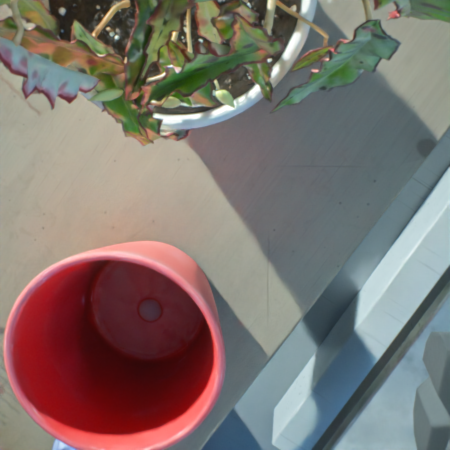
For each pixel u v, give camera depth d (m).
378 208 0.432
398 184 0.428
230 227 0.442
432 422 0.086
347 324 0.926
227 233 0.443
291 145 0.429
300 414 0.906
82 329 0.440
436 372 0.085
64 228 0.451
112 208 0.446
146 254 0.360
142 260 0.349
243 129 0.430
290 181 0.433
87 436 0.378
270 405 1.015
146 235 0.447
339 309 0.980
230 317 0.453
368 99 0.420
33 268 0.457
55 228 0.451
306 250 0.440
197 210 0.441
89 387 0.413
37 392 0.379
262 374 1.007
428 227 0.853
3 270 0.459
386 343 0.879
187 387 0.402
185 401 0.390
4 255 0.457
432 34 0.410
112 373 0.435
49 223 0.451
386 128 0.422
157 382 0.429
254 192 0.436
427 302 0.498
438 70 0.414
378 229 0.955
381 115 0.421
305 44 0.417
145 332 0.450
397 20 0.411
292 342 0.995
